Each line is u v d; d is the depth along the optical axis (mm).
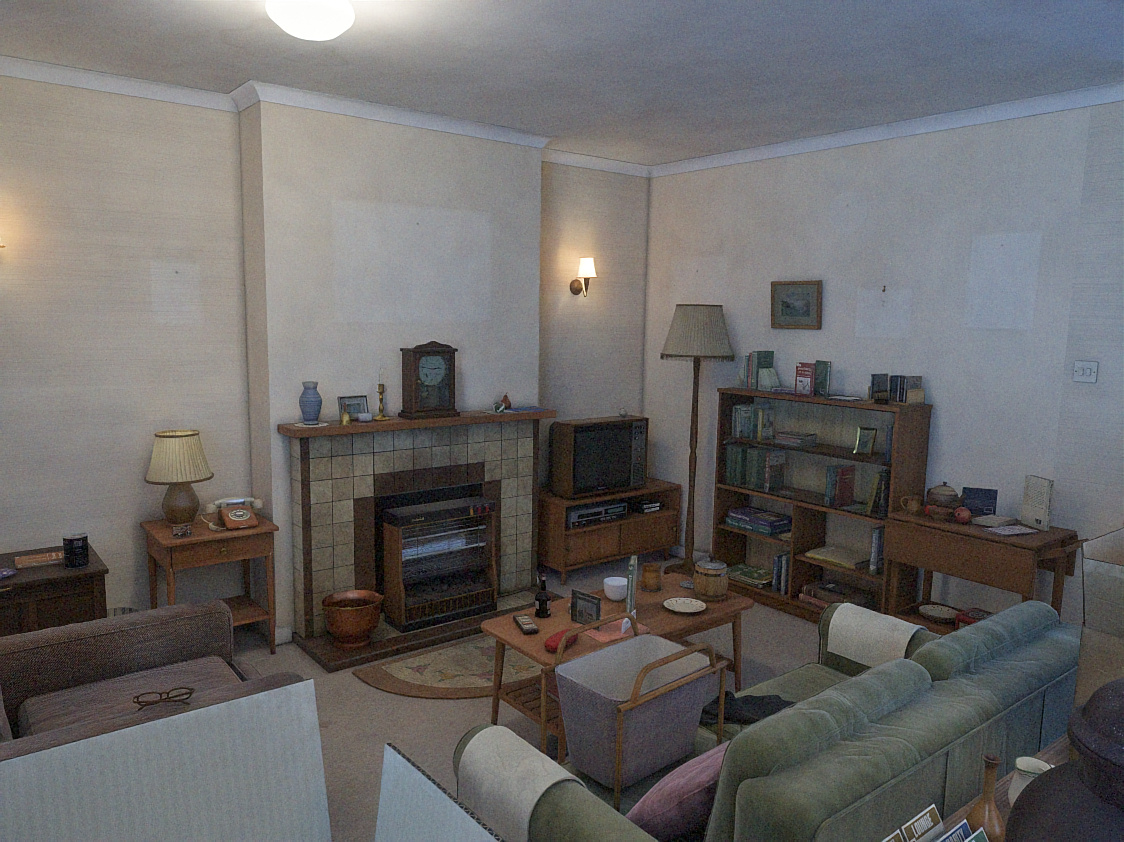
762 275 4710
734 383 4675
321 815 693
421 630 3952
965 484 3878
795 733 1452
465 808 594
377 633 3905
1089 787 868
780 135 4312
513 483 4439
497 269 4371
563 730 2768
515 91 3547
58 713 2227
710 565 3299
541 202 4857
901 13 2556
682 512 5340
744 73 3220
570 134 4383
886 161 4074
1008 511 3733
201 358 3794
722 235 4919
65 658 2413
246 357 3918
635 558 3160
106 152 3463
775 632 4128
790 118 3938
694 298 5129
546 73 3270
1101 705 865
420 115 3953
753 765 1393
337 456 3800
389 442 3955
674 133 4312
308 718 696
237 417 3925
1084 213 3410
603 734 1882
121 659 2507
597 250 5163
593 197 5093
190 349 3760
